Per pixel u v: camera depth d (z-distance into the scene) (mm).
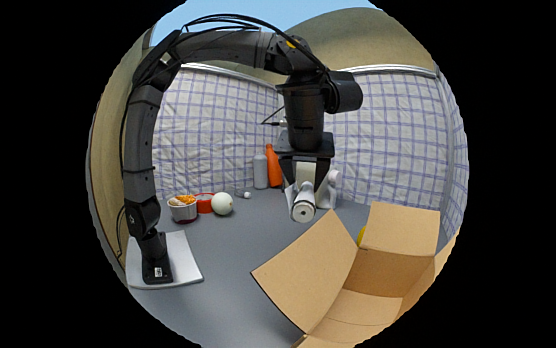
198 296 142
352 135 624
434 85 210
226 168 766
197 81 555
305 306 70
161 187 521
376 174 549
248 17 89
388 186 505
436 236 85
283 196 728
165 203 493
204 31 101
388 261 128
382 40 370
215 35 125
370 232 165
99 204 278
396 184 474
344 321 96
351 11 385
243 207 565
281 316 130
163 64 131
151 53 97
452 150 206
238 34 132
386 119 480
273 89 901
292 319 57
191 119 586
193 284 165
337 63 652
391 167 491
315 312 68
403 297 81
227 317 115
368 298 128
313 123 193
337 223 169
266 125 914
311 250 115
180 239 279
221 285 184
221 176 751
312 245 120
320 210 555
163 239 244
